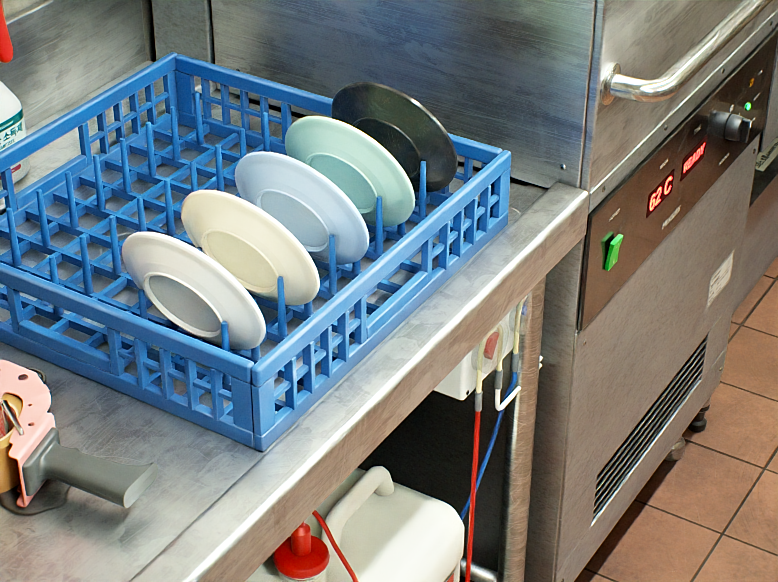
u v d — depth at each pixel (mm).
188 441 1519
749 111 2361
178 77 2022
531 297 1933
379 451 2316
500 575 2209
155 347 1648
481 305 1700
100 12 2064
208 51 2113
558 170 1899
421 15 1897
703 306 2489
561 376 2051
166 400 1547
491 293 1714
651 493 2735
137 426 1538
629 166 1979
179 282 1518
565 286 1975
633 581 2555
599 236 1950
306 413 1556
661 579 2559
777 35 2367
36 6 1961
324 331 1545
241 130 1866
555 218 1832
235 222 1579
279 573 1923
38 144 1834
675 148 2106
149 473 1423
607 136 1884
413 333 1637
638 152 1992
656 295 2250
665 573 2571
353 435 1521
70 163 1901
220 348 1627
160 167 1967
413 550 1982
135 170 1930
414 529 2013
